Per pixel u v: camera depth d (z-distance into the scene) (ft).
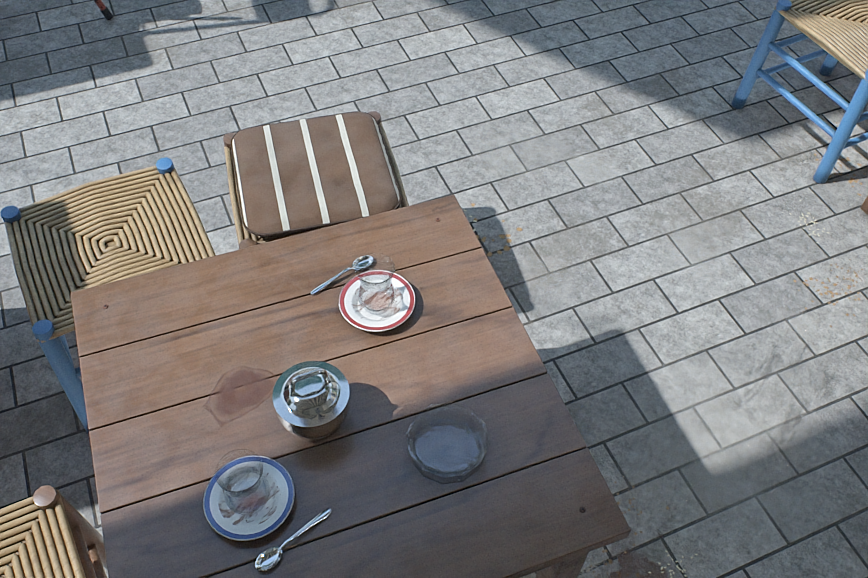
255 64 7.354
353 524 3.317
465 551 3.258
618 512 3.367
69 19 7.704
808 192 6.518
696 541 4.790
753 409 5.326
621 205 6.395
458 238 4.244
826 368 5.525
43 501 3.810
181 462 3.465
